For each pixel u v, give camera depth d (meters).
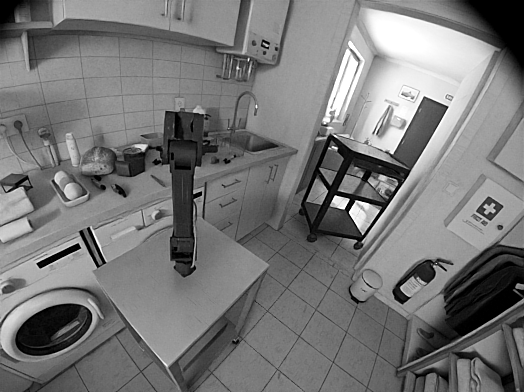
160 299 0.553
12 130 0.632
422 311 1.499
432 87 3.110
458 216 1.020
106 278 0.562
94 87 0.818
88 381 0.917
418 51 2.372
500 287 0.802
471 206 0.947
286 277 1.772
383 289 1.713
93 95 0.837
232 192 1.355
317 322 1.487
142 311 0.516
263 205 1.885
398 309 1.671
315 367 1.228
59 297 0.666
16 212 0.540
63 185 0.661
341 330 1.464
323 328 1.456
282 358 1.246
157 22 0.629
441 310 1.379
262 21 1.005
